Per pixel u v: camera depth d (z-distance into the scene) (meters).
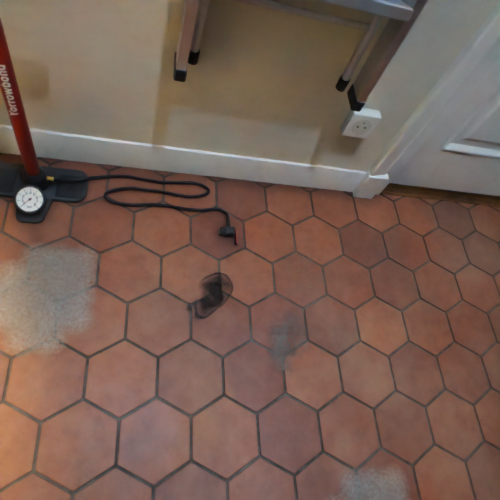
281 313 1.135
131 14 0.838
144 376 0.967
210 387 0.994
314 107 1.086
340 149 1.236
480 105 1.181
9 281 0.987
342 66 0.982
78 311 0.997
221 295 1.112
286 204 1.318
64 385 0.915
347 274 1.254
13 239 1.039
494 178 1.495
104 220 1.127
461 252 1.421
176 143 1.166
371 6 0.748
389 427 1.064
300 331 1.124
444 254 1.395
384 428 1.059
